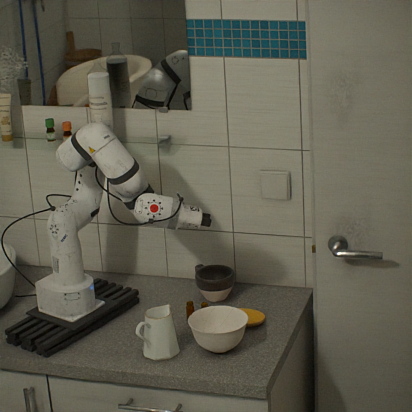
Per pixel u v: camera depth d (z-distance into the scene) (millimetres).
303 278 3267
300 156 3132
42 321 3104
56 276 3072
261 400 2833
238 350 2964
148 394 2925
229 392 2833
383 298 3065
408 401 3162
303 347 3180
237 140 3168
